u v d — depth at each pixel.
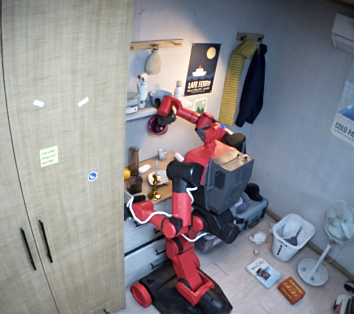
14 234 1.214
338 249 2.769
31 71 0.895
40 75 0.927
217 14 1.985
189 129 2.534
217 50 2.207
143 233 2.135
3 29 0.735
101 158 1.336
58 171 1.214
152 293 2.240
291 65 2.521
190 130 2.549
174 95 2.078
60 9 0.825
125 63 1.134
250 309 2.427
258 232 3.101
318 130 2.570
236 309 2.414
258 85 2.563
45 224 1.313
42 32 0.836
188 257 2.147
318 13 2.100
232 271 2.714
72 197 1.343
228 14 2.047
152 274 2.322
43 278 1.484
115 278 1.935
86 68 1.035
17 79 0.875
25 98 0.937
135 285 2.252
